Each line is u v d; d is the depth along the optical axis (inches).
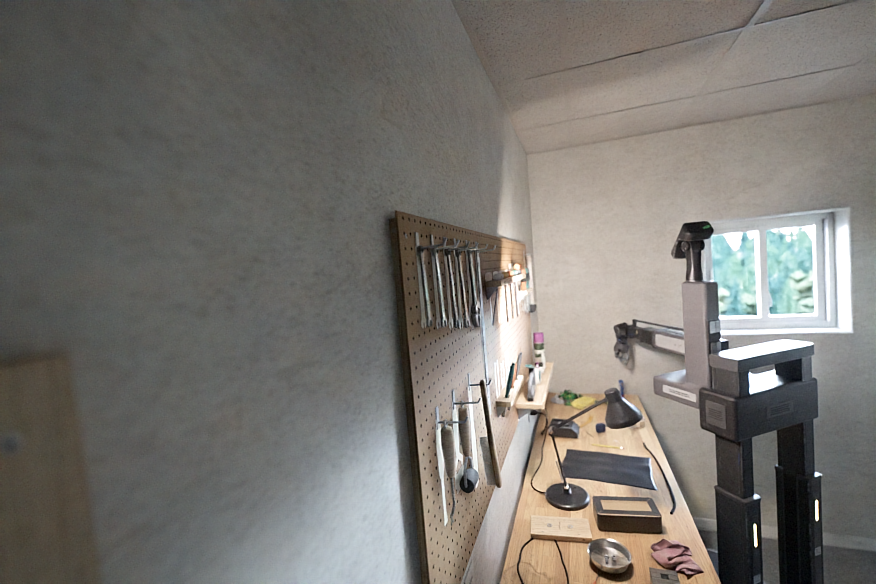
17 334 8.35
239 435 13.50
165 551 10.95
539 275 108.73
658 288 99.25
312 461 16.98
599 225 102.61
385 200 25.04
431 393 28.23
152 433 10.81
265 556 14.26
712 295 59.50
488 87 60.34
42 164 8.91
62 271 9.14
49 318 8.87
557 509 57.97
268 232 15.34
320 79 19.19
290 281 16.35
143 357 10.71
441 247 29.85
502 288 56.71
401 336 25.65
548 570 46.71
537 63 58.24
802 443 60.83
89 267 9.65
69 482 8.41
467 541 34.13
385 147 25.49
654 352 100.76
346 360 19.86
